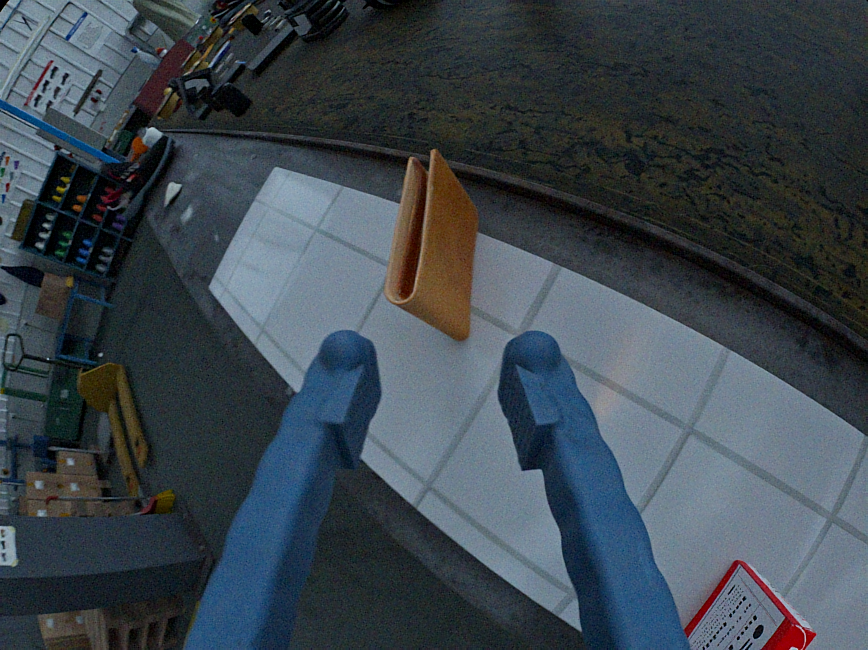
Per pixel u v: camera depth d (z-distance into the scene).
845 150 0.142
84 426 3.275
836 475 0.120
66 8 1.451
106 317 3.387
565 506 0.083
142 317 2.523
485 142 0.296
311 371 0.115
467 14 0.366
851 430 0.121
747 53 0.191
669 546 0.164
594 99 0.256
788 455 0.142
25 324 2.654
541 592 0.190
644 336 0.203
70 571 0.773
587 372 0.215
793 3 0.161
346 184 0.367
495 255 0.263
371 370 0.123
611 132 0.243
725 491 0.157
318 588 1.106
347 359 0.113
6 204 2.001
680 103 0.219
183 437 1.744
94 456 2.570
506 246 0.261
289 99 0.515
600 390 0.208
